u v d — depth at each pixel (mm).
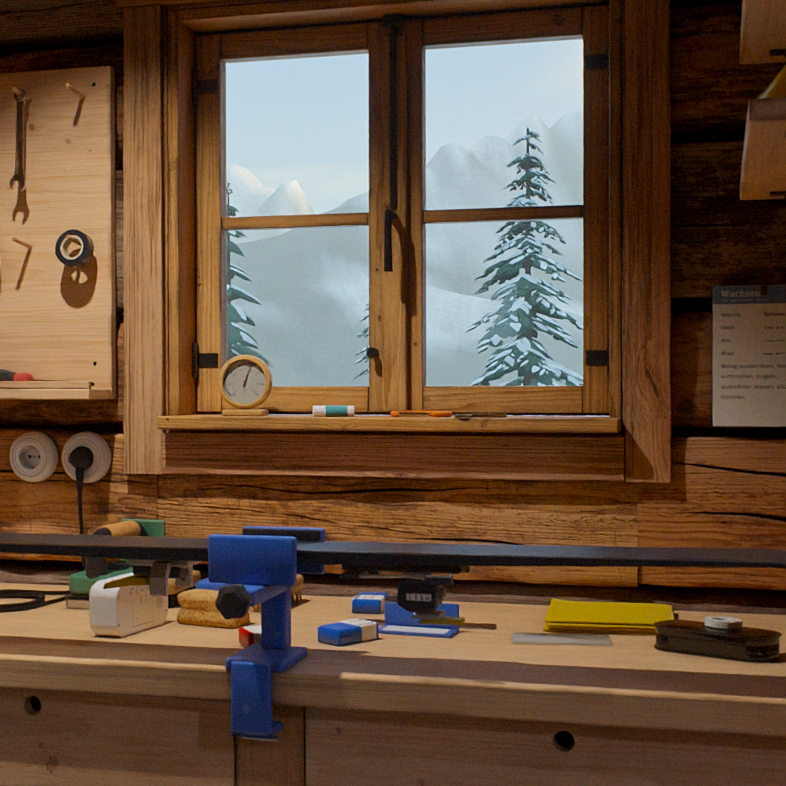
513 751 1529
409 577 1502
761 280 1929
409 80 2124
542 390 2074
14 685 1632
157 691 1583
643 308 1951
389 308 2124
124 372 2163
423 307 2129
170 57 2154
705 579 1947
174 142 2154
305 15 2120
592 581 1989
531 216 2080
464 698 1487
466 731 1543
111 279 2165
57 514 2219
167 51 2160
